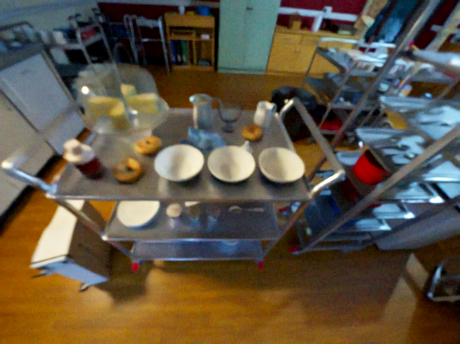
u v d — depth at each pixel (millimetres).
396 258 1305
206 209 799
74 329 939
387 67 605
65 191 500
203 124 711
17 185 1324
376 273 1228
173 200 495
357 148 2114
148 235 767
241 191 539
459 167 686
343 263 1263
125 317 992
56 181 503
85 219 633
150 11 3090
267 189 549
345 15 3183
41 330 925
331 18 3236
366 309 1083
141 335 946
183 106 2577
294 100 735
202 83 3152
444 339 998
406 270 1250
